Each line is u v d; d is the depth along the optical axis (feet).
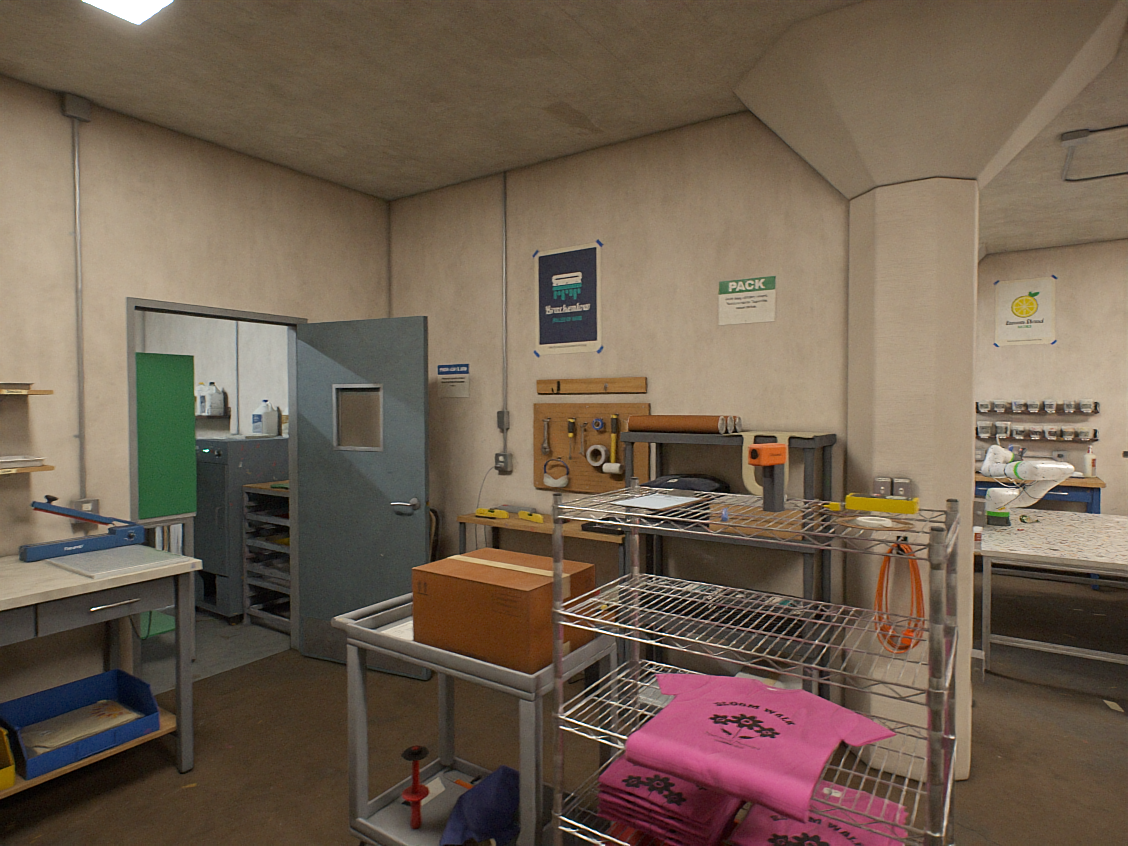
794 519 4.870
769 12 7.836
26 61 8.924
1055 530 14.230
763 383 10.408
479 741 9.940
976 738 10.001
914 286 8.735
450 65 9.050
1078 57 7.804
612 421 11.682
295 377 13.396
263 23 8.043
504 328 13.243
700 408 11.006
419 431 11.990
